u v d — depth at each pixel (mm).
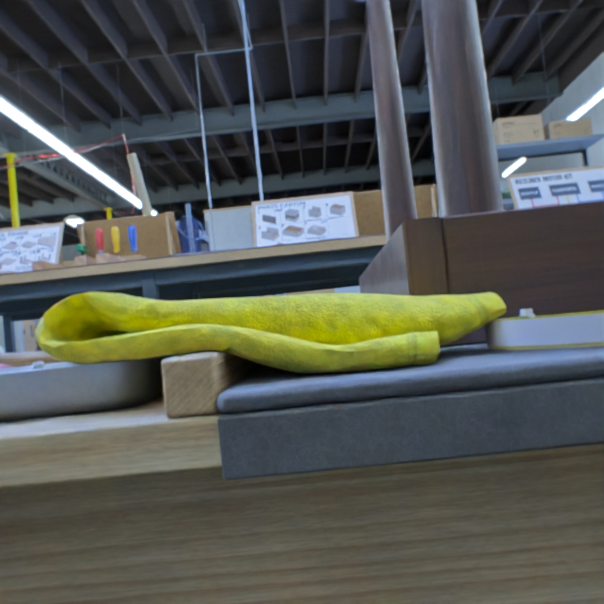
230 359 280
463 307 286
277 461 228
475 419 226
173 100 12260
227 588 281
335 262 2163
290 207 2840
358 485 281
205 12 9061
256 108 12640
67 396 280
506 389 227
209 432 233
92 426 237
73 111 12301
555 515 278
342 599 279
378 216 2939
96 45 9715
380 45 781
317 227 2775
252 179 18552
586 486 278
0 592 283
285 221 2804
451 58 426
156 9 8843
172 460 233
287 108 12625
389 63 779
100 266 2137
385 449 227
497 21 10291
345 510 280
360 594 279
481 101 426
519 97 12421
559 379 228
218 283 2799
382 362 254
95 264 2138
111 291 2810
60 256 2873
